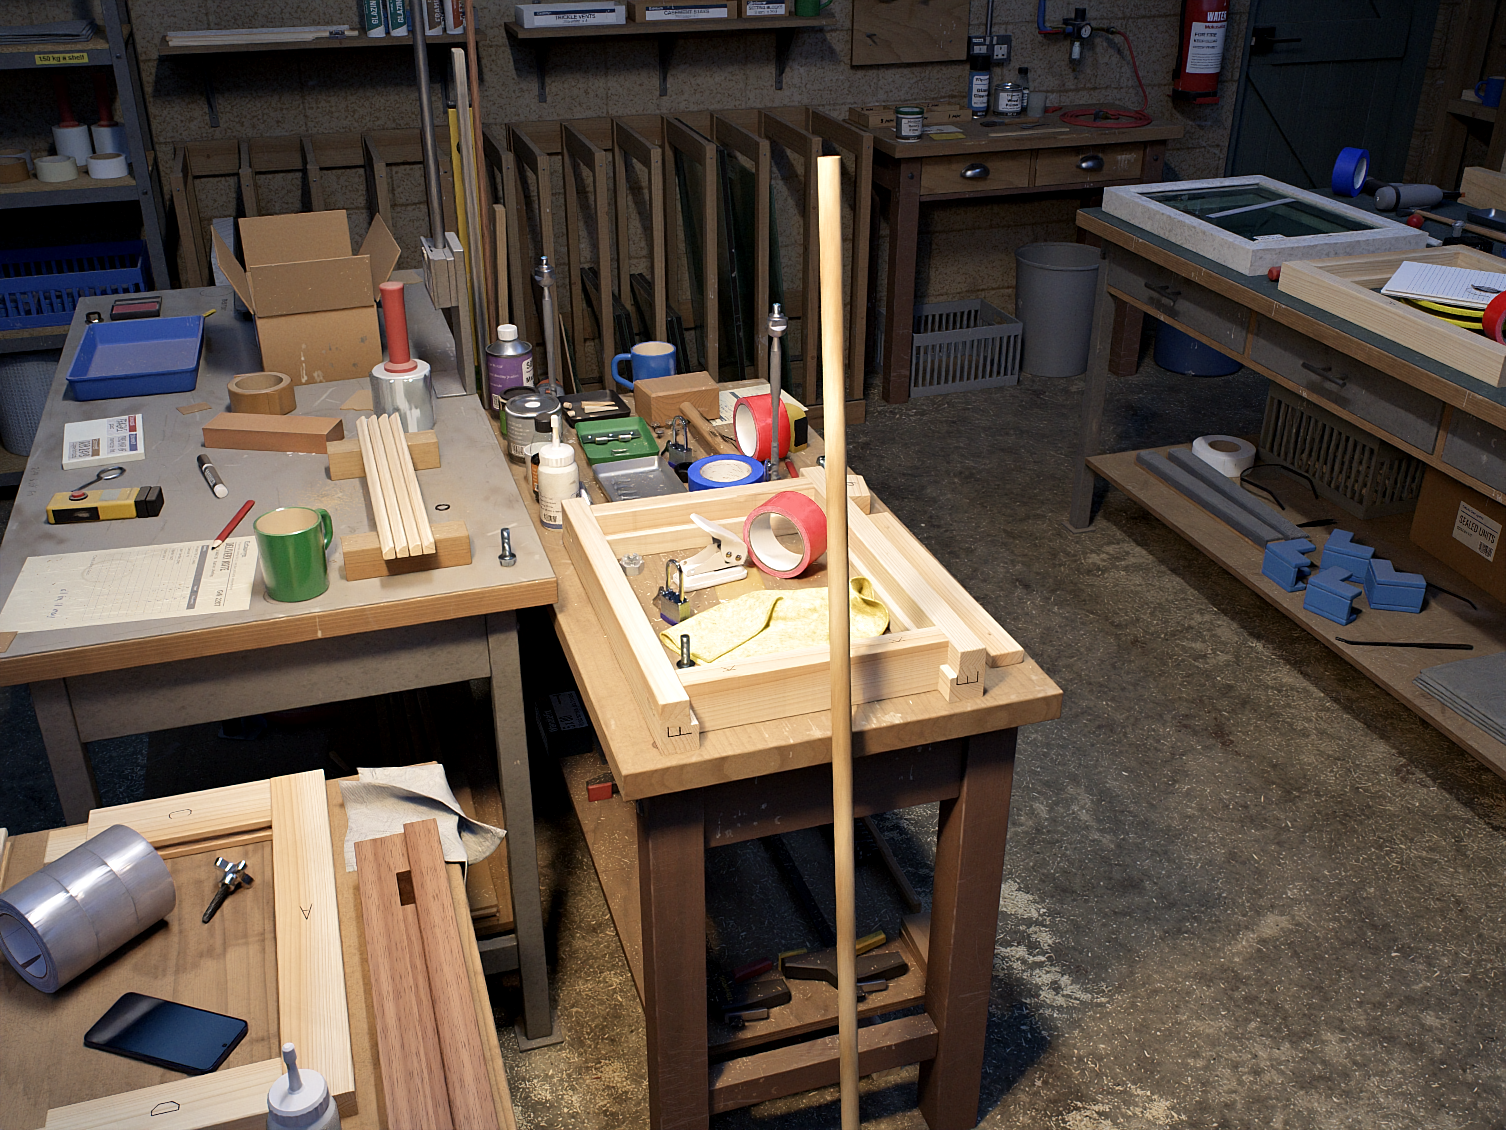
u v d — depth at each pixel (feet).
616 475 7.516
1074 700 10.266
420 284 9.832
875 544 6.305
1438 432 8.454
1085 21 15.447
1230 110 16.665
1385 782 9.391
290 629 5.772
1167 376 16.228
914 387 15.594
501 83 14.040
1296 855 8.730
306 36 12.601
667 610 6.118
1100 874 8.574
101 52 11.725
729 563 6.446
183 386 7.954
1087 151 14.892
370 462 6.607
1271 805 9.172
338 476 6.910
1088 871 8.598
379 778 6.022
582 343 15.262
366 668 6.169
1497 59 17.280
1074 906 8.322
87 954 4.870
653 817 5.459
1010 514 13.011
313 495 6.761
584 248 15.031
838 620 5.152
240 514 6.530
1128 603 11.534
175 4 12.878
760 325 14.169
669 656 5.903
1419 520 10.801
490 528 6.450
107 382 7.826
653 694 5.252
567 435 8.020
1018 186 14.827
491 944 7.098
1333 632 9.698
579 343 15.252
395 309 7.182
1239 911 8.283
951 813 6.071
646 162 13.345
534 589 6.033
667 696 5.214
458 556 6.101
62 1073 4.614
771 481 6.906
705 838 5.643
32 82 12.805
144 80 13.072
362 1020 4.817
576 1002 7.649
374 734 8.624
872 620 6.102
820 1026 6.591
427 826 5.379
